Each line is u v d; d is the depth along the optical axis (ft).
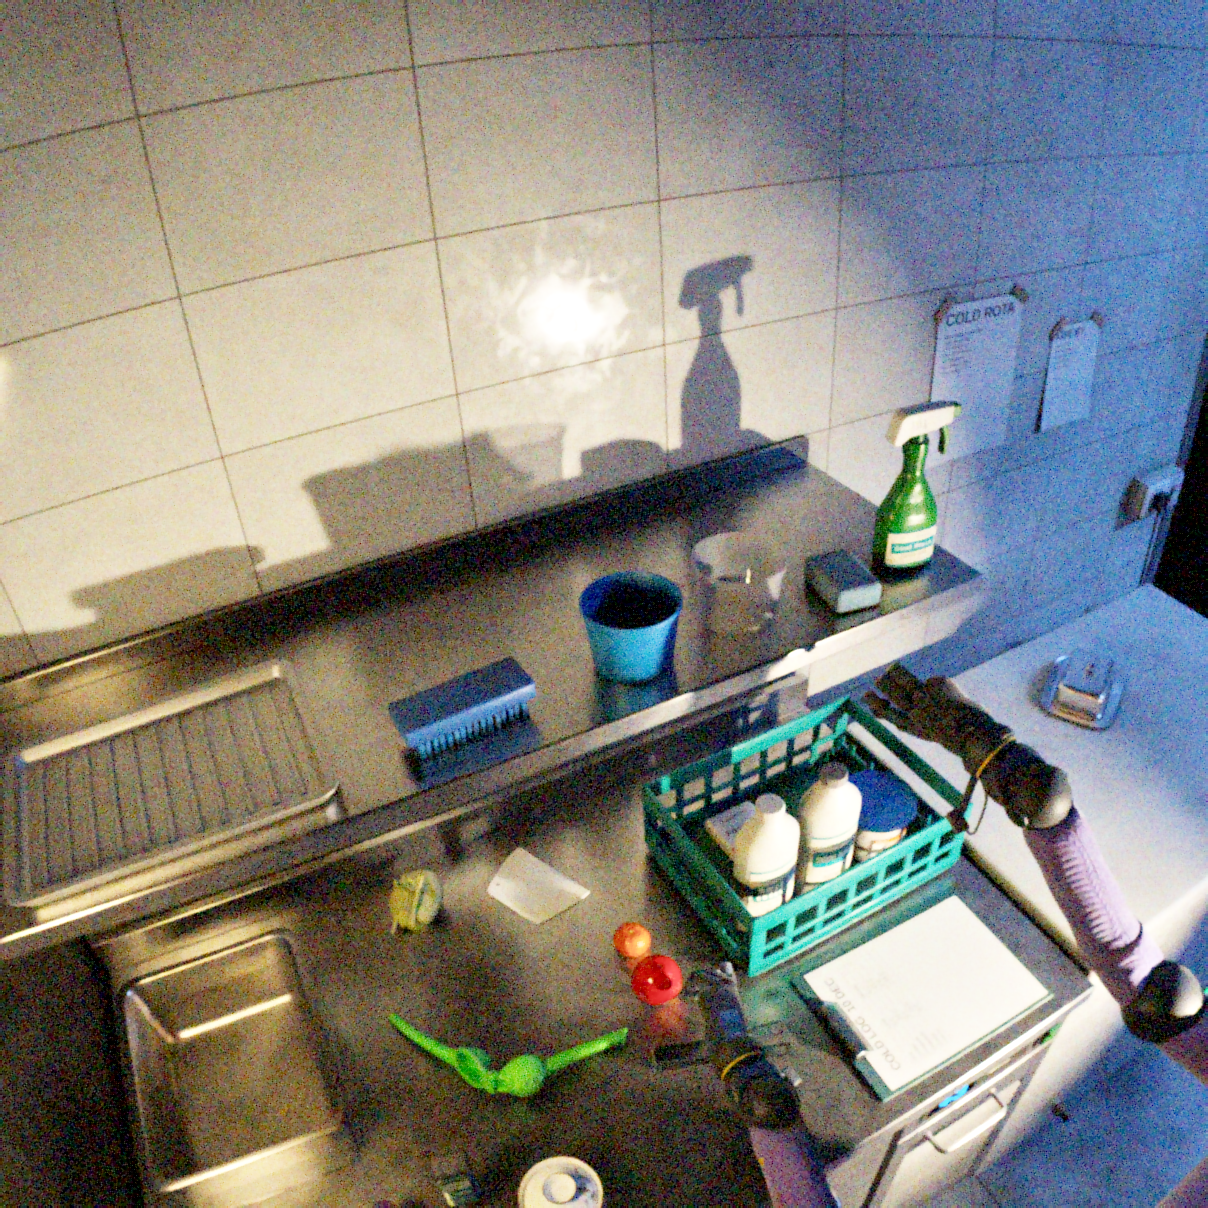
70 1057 3.472
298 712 3.397
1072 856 2.907
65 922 2.712
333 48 2.964
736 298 4.218
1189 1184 2.452
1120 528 6.725
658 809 4.561
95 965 4.366
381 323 3.570
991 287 4.881
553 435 4.169
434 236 3.483
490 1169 3.562
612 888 4.754
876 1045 3.872
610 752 5.251
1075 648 5.966
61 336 3.049
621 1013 4.151
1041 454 5.810
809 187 4.078
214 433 3.490
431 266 3.540
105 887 2.810
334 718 3.440
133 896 2.785
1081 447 5.980
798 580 3.966
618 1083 3.860
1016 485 5.845
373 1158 3.615
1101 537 6.653
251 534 3.768
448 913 4.686
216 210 3.081
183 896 2.871
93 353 3.132
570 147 3.526
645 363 4.187
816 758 5.237
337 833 3.023
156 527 3.567
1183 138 4.978
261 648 3.833
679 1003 4.171
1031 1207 5.452
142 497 3.482
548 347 3.939
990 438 5.468
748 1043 3.502
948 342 4.932
